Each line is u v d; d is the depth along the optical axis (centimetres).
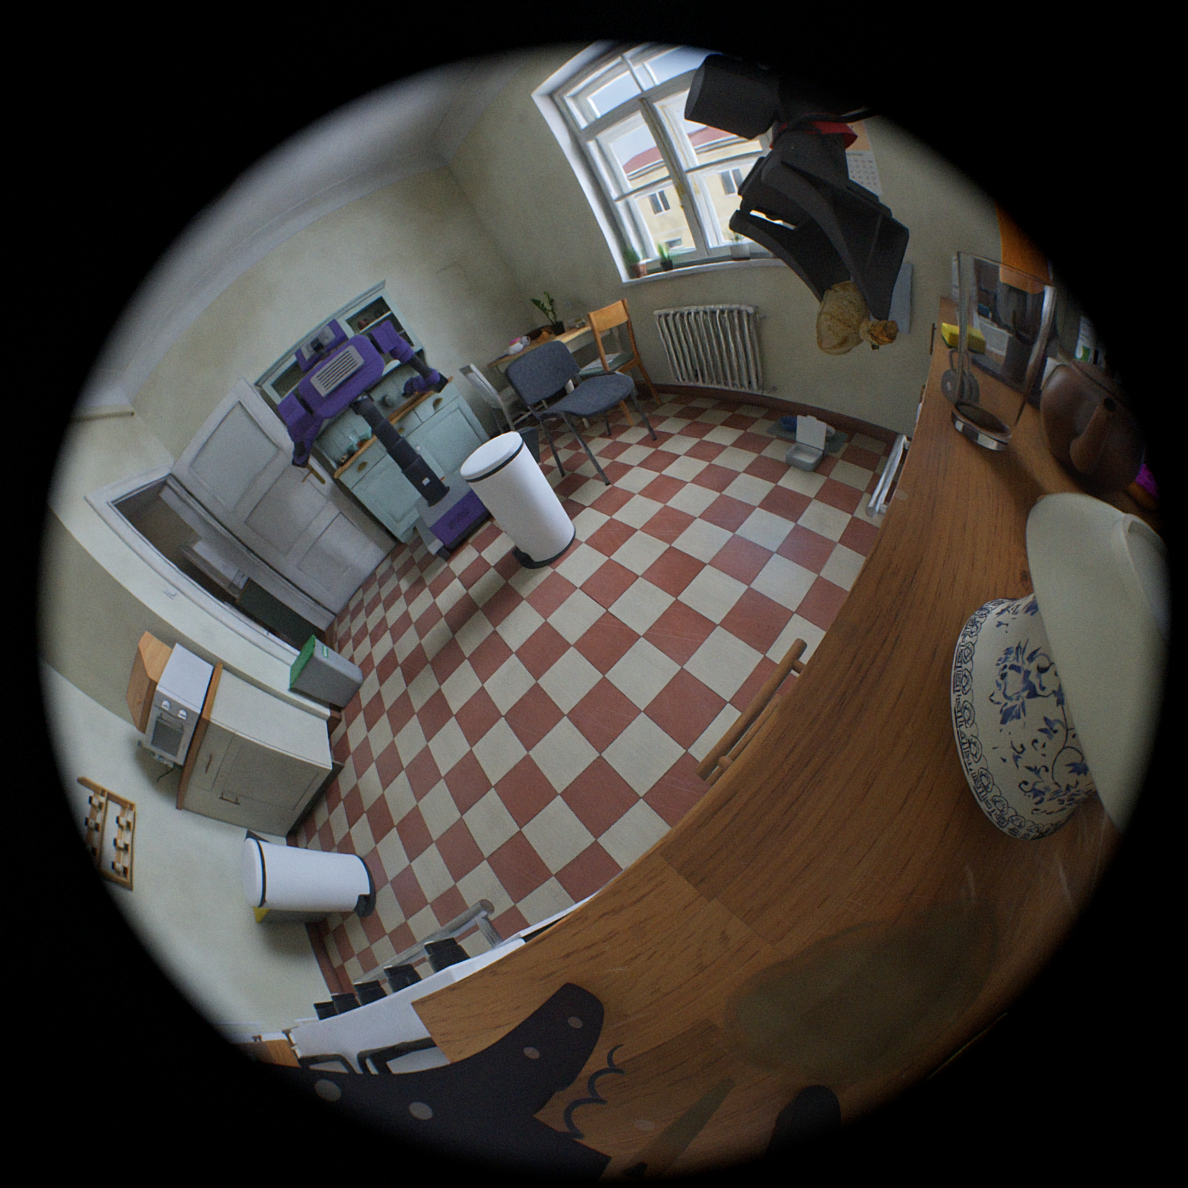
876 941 5.2
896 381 95.3
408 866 97.8
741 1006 5.7
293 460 144.4
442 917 82.0
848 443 135.2
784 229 10.6
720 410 190.4
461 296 192.4
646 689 109.4
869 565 13.4
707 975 7.0
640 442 196.9
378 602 216.6
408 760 127.9
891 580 12.5
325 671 148.4
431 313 187.5
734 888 8.9
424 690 147.5
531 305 229.7
